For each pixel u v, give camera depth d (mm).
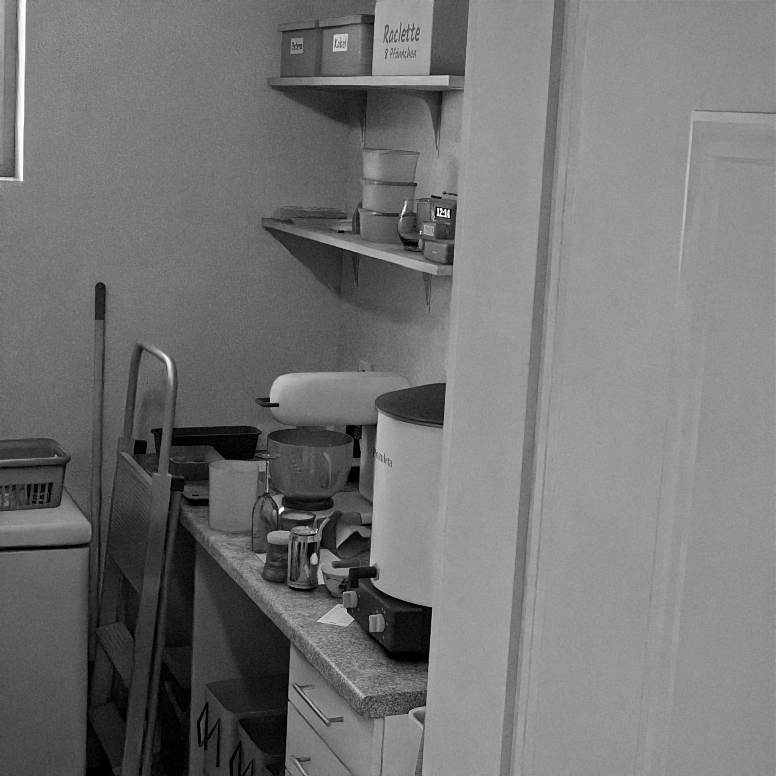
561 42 970
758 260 771
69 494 3798
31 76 3851
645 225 864
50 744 3616
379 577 2722
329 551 3315
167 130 4009
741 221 783
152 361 4109
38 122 3879
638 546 878
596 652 923
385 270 3963
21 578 3515
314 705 2705
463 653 1108
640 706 871
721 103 795
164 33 3958
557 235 990
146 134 3990
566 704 957
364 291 4107
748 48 773
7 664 3540
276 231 4175
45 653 3570
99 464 4068
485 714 1075
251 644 3727
